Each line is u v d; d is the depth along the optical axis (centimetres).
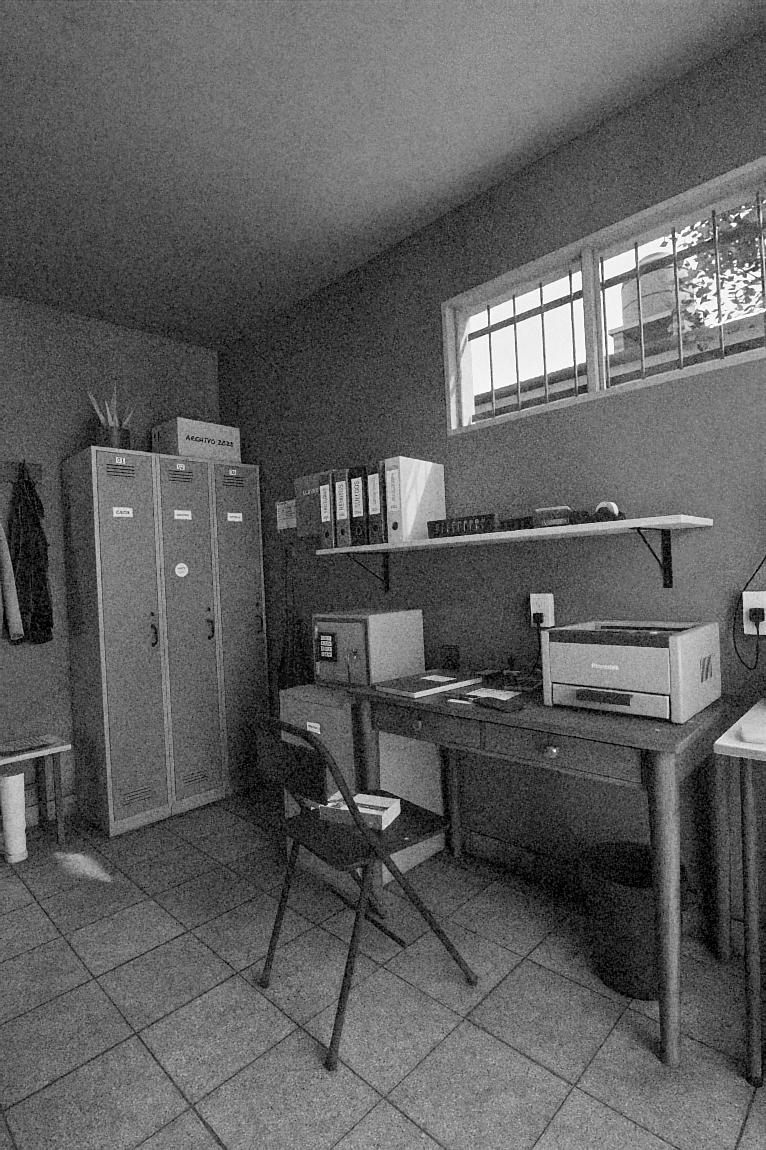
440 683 186.8
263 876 217.4
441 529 198.2
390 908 192.8
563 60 157.7
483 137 185.9
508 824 215.3
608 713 147.1
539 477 201.5
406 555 247.4
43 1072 131.0
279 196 210.9
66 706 285.1
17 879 221.5
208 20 141.4
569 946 168.6
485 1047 133.8
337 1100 121.5
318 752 130.7
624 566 181.6
